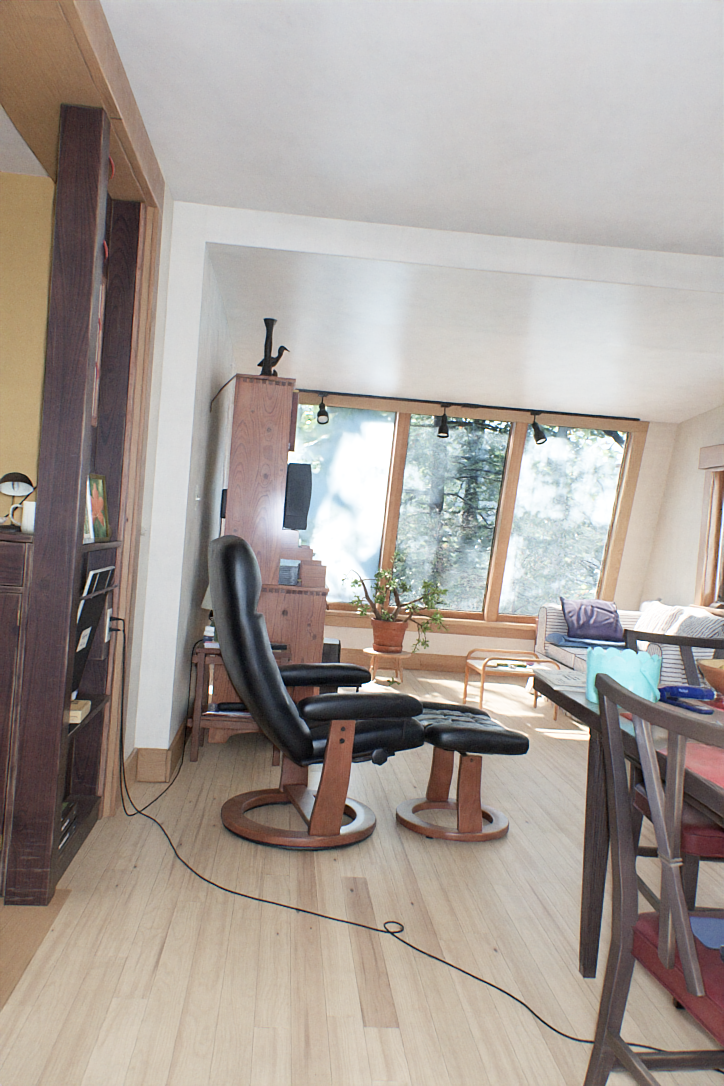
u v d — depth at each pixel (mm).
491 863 3174
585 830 2424
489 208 3583
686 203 3395
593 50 2406
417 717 3513
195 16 2392
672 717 1432
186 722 4295
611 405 6617
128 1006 2098
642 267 3947
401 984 2289
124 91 2603
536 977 2384
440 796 3726
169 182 3577
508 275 3948
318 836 3154
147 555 3769
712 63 2433
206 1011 2100
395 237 3861
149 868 2899
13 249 3629
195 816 3424
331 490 7179
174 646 3826
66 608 2558
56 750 2565
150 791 3688
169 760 3817
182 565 3835
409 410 6903
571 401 6576
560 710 6164
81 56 2266
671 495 7086
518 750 3319
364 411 6994
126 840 3127
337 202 3644
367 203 3629
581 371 5751
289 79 2679
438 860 3161
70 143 2531
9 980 2169
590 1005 2266
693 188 3253
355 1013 2138
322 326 5178
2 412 3640
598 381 5967
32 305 3640
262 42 2489
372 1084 1879
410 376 6173
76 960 2290
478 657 7496
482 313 4646
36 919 2487
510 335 5097
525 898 2893
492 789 4100
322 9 2311
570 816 3794
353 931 2561
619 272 3939
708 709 2219
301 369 6194
